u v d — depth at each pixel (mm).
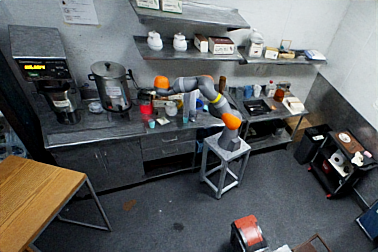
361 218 3603
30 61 1598
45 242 2295
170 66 2586
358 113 3516
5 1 1649
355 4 3131
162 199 2935
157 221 2755
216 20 2227
